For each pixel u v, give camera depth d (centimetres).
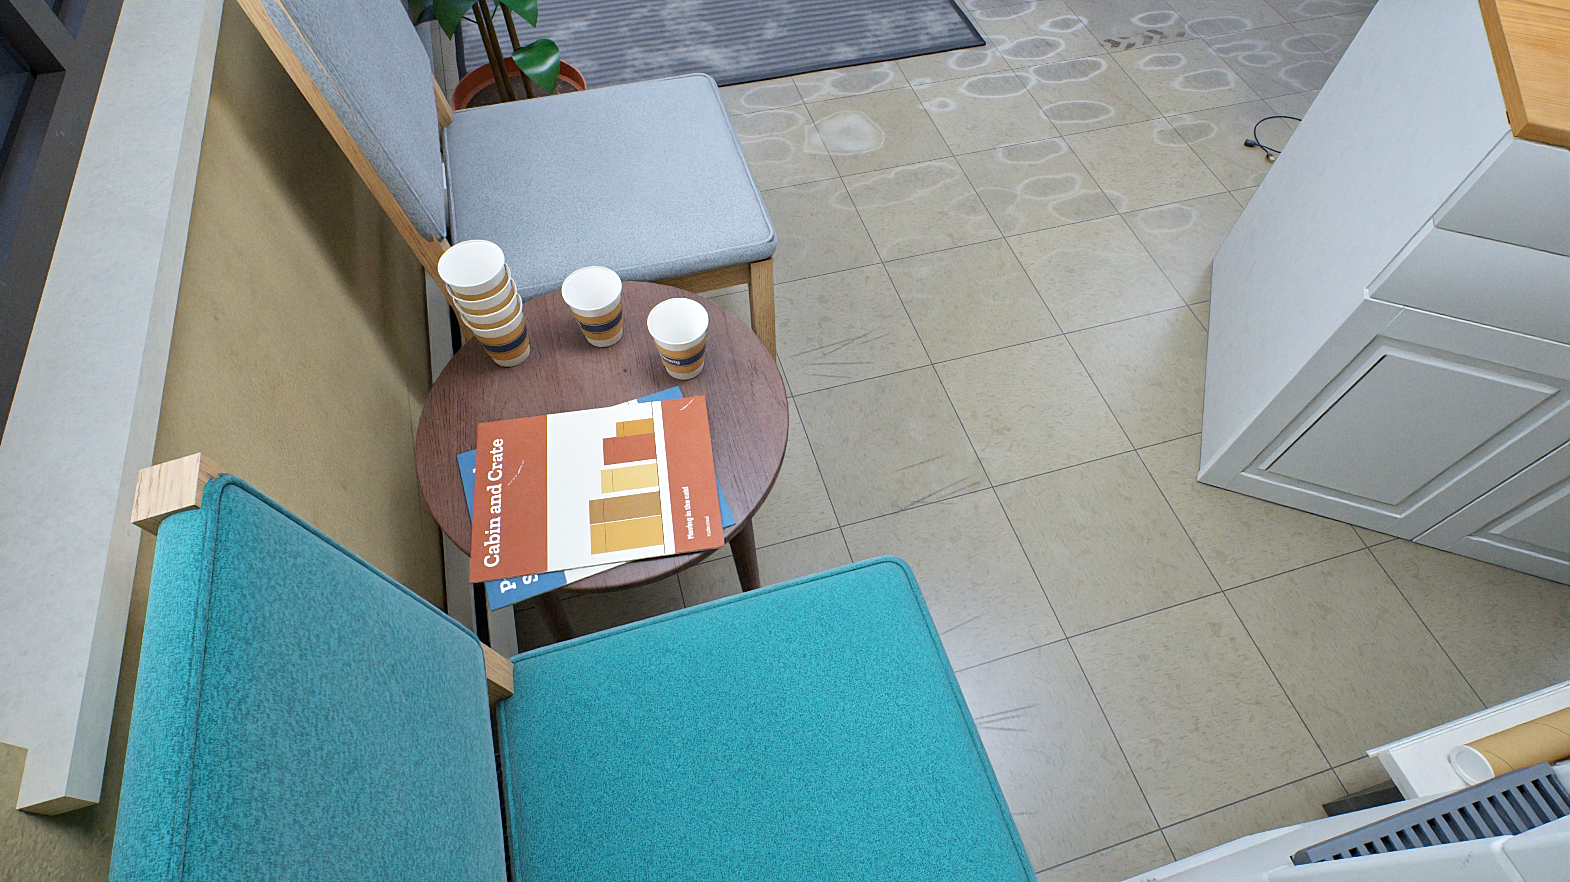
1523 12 96.6
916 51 224.4
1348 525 146.6
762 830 74.8
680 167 123.7
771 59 221.0
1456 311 105.3
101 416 52.3
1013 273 179.5
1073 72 221.6
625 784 75.3
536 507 88.8
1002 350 167.4
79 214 62.3
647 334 103.5
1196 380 164.1
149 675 38.1
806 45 225.0
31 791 40.1
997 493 148.9
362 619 53.2
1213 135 207.7
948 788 75.8
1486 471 125.7
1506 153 88.0
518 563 85.1
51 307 57.2
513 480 90.6
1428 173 101.6
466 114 130.2
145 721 36.9
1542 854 43.8
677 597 136.7
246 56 91.4
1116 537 144.4
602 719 78.2
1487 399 114.7
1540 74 89.6
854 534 143.7
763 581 138.6
